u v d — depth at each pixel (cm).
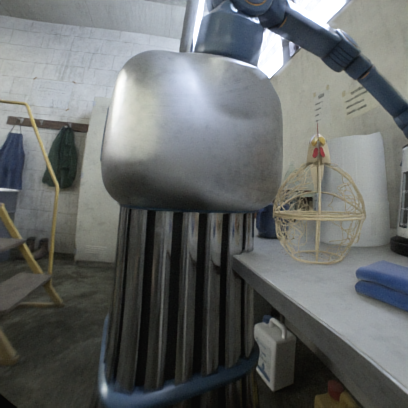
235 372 33.2
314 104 134.9
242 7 39.5
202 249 38.6
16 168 232.0
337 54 55.1
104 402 26.9
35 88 261.5
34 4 246.5
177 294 35.1
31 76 262.3
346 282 24.5
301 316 18.5
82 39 290.0
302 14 46.5
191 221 36.5
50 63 272.2
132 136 31.4
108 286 171.6
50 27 279.5
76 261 208.2
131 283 32.1
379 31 88.0
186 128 34.0
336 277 26.5
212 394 31.3
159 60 34.7
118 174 31.1
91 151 229.3
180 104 34.2
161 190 32.2
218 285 36.3
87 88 281.7
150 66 34.0
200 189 34.3
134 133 31.5
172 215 35.4
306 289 23.1
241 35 39.1
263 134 40.1
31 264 126.6
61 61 277.0
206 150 34.8
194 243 36.0
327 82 124.0
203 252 37.5
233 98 37.7
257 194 38.7
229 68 37.5
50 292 126.6
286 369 81.5
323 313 17.4
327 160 35.1
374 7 90.3
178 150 33.0
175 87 34.3
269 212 57.3
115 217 224.6
